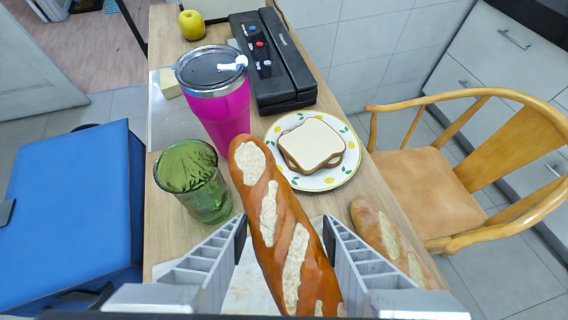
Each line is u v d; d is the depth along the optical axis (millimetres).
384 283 92
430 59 1531
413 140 1643
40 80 1643
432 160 1021
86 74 2094
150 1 2825
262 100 504
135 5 2776
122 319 59
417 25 1282
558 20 955
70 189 460
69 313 61
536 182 1186
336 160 455
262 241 145
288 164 451
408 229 403
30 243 406
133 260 421
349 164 456
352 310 96
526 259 1218
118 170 487
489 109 1316
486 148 882
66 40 2394
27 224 424
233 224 140
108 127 551
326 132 480
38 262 389
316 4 1036
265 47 593
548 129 703
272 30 629
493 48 1223
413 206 901
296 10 1032
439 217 883
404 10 1185
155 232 407
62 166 490
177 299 73
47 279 376
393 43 1336
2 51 1450
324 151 455
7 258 394
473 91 804
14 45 1434
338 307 122
